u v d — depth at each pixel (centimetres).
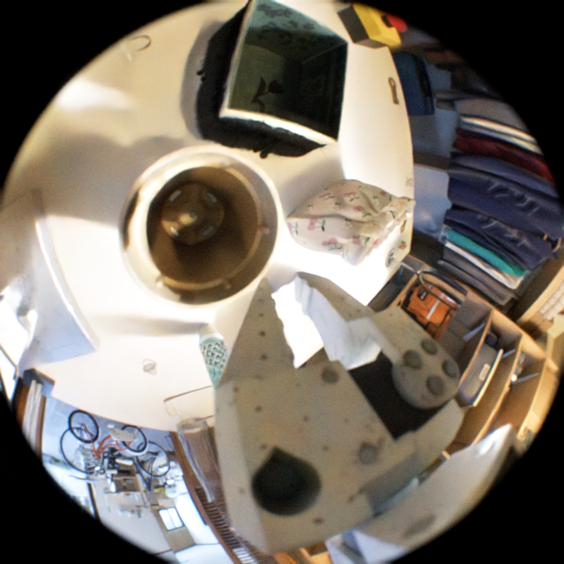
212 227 16.5
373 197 16.8
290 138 11.0
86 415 89.1
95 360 14.5
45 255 6.3
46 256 6.5
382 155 22.3
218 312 22.2
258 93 10.5
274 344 5.4
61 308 8.8
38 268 6.1
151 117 7.9
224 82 5.8
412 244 162.2
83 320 11.5
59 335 9.2
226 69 5.2
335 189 19.2
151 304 16.6
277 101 11.8
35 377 7.1
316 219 17.2
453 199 57.0
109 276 12.6
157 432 174.7
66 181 6.1
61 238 7.8
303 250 24.4
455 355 86.9
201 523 181.7
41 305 7.0
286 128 9.4
